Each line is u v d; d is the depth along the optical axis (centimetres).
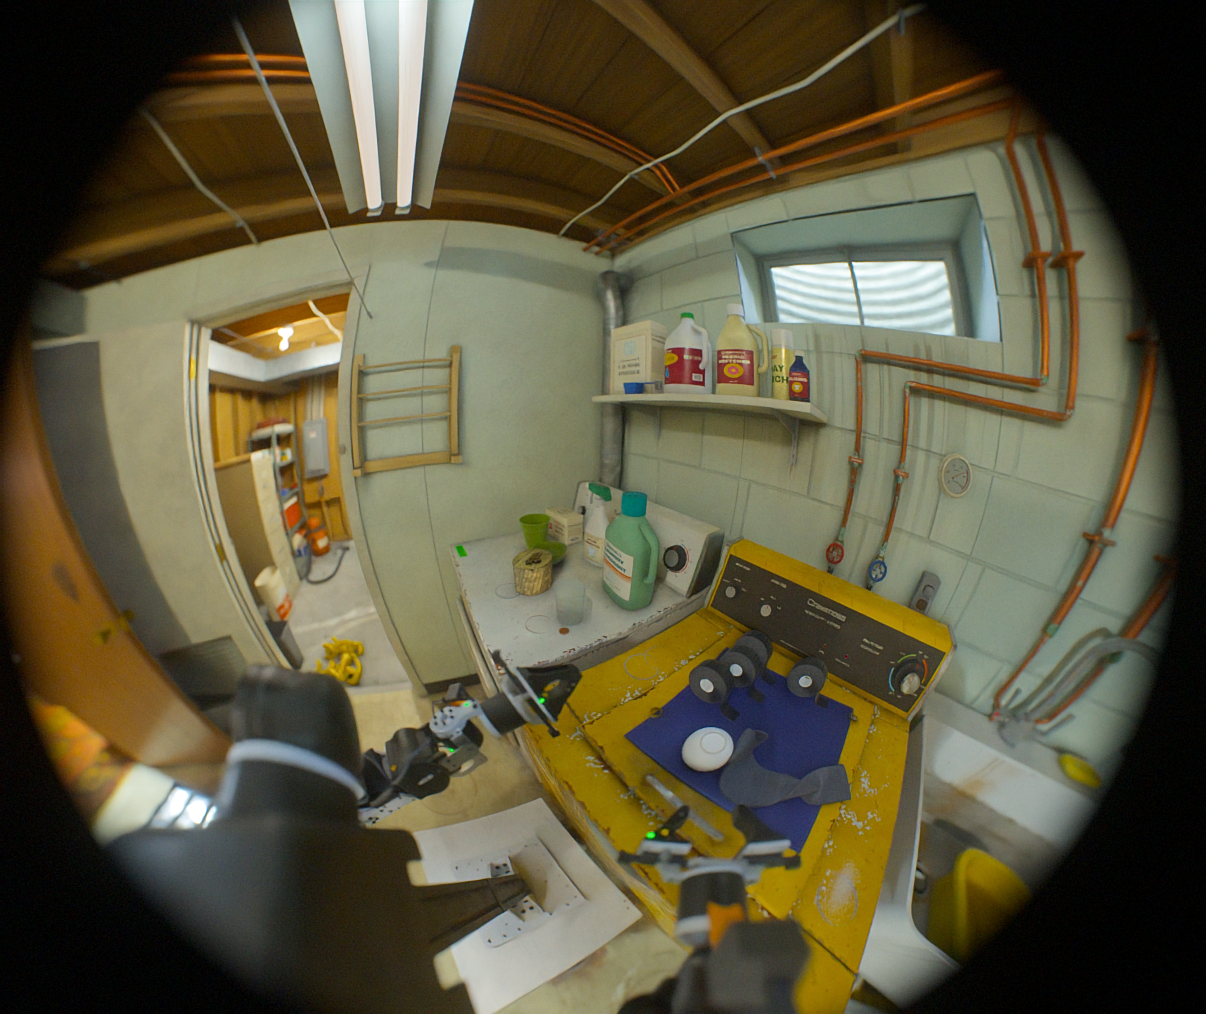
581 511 118.7
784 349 50.1
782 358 51.2
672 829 11.8
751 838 8.1
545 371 111.0
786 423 56.1
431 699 110.9
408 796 14.5
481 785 68.4
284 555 146.1
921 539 30.3
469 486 106.8
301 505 227.3
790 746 23.4
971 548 16.4
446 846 22.1
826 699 29.3
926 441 27.2
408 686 114.5
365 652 127.4
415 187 28.7
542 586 75.7
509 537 110.7
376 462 82.7
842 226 26.7
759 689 37.9
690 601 74.7
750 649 39.8
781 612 50.8
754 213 44.5
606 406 118.6
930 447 26.4
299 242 29.9
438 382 89.5
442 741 22.4
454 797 58.3
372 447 81.5
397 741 20.5
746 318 67.9
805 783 14.8
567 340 111.8
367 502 84.6
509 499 117.5
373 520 87.3
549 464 123.4
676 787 22.8
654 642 57.6
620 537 67.7
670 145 36.3
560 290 102.4
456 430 94.2
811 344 50.6
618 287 102.2
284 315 78.9
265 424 143.3
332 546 254.7
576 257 100.0
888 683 22.4
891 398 34.1
